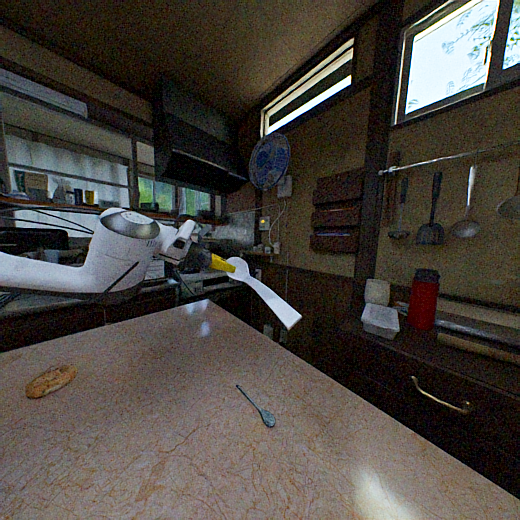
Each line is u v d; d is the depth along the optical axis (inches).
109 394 16.38
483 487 10.88
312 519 9.43
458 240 27.33
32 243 47.33
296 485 10.71
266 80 50.04
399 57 31.57
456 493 10.58
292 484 10.75
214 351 23.00
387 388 20.84
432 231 29.46
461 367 17.57
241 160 66.82
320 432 13.71
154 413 14.77
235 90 53.77
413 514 9.71
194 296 54.16
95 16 36.49
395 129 32.37
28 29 39.22
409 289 31.87
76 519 9.19
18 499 9.81
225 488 10.49
